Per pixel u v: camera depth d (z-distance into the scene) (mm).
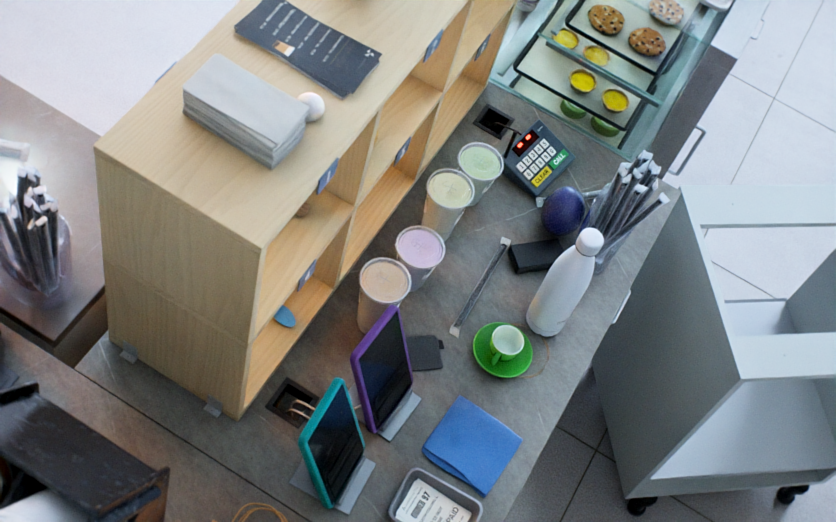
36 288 2085
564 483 3071
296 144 1632
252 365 2054
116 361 2027
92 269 2128
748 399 3045
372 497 1984
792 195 2682
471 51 2191
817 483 3101
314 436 1803
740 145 3876
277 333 2099
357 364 1884
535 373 2181
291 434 2017
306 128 1655
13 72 3449
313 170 1616
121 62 3550
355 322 2165
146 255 1724
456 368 2154
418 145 2266
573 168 2477
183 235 1618
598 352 3125
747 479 3052
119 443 1947
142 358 2025
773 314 3214
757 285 3565
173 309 1812
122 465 1549
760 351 2422
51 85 3450
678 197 2492
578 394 3228
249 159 1605
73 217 2180
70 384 1987
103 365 2018
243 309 1686
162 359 1981
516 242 2340
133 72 3538
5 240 2125
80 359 2219
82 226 2173
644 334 2834
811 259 3665
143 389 2009
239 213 1553
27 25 3556
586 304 2291
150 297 1824
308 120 1653
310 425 1795
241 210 1556
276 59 1714
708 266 2518
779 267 3621
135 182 1580
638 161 2176
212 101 1571
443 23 1823
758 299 3248
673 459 2903
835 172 3895
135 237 1700
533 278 2300
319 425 1810
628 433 2940
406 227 2306
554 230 2319
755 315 3200
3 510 1348
